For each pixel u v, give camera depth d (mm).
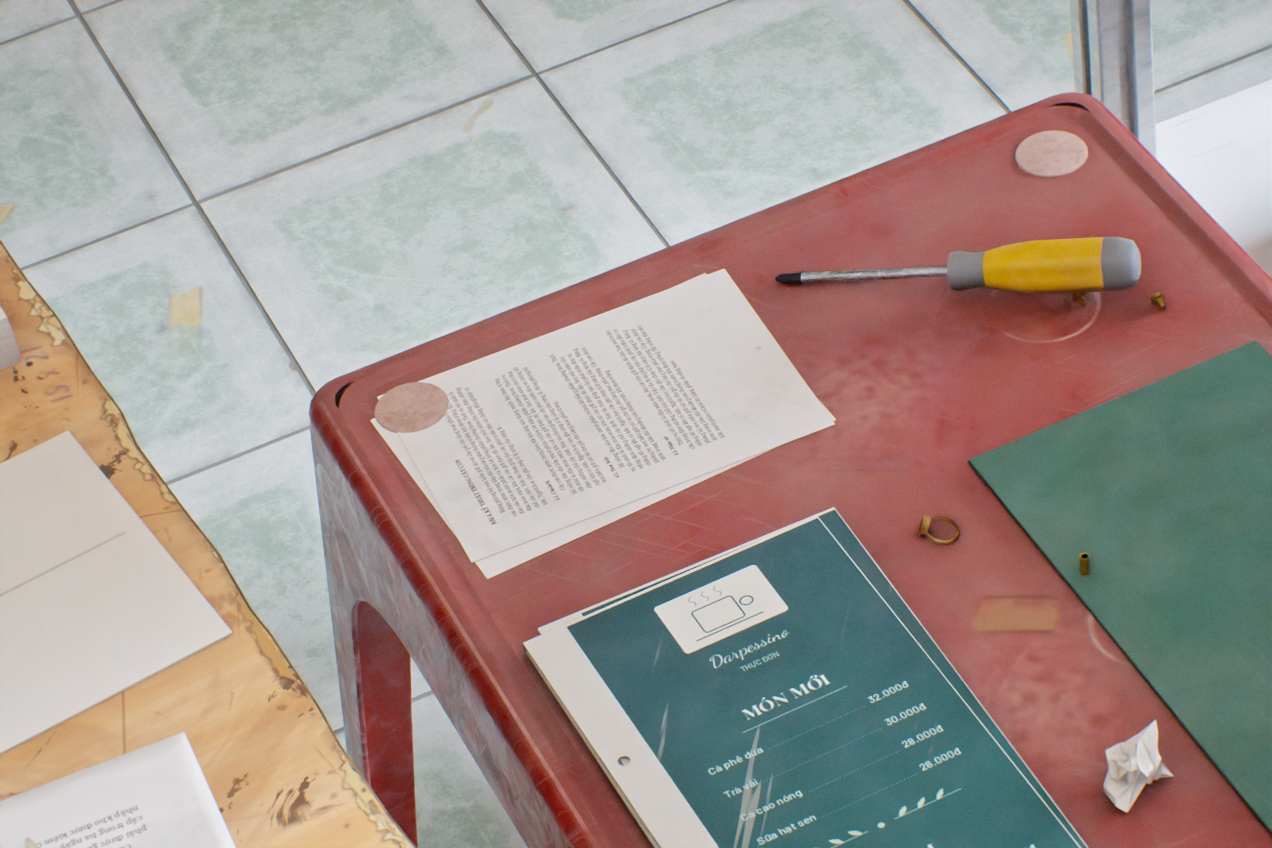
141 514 1679
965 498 1986
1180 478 1973
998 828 1803
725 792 1841
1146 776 1808
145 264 3012
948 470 2003
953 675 1882
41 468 1702
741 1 3171
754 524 1991
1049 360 2056
